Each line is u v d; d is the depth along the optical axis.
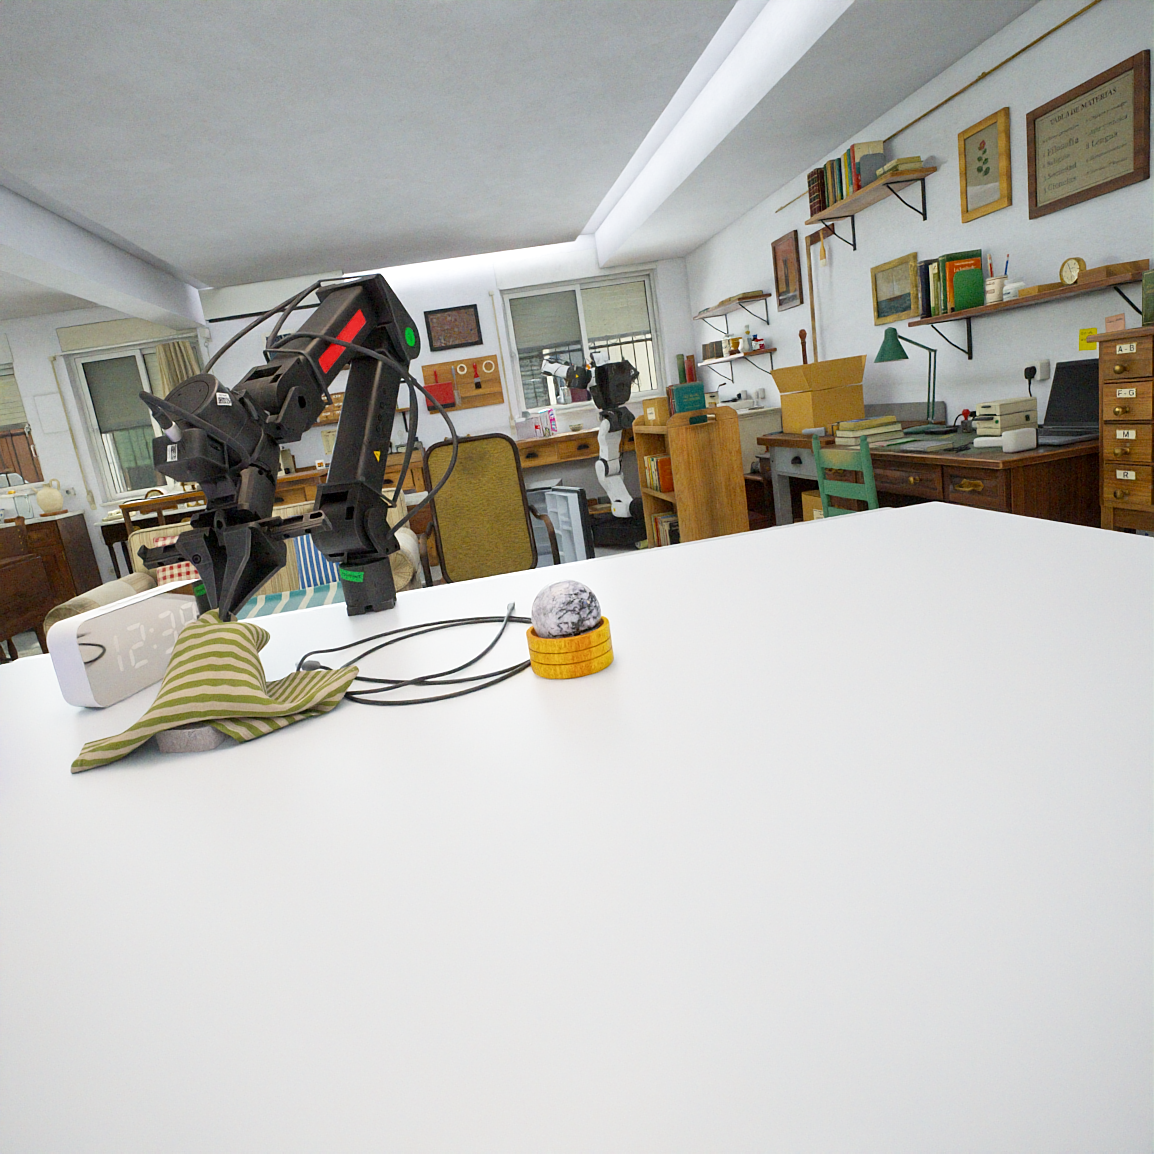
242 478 0.666
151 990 0.292
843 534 0.887
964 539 0.776
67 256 3.939
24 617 4.058
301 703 0.549
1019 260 2.844
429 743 0.485
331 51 2.548
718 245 5.719
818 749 0.398
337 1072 0.240
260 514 0.658
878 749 0.387
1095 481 2.244
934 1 2.434
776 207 4.691
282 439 0.736
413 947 0.294
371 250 5.379
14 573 4.039
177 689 0.531
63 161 3.074
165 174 3.379
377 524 0.844
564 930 0.290
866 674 0.482
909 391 3.673
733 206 4.880
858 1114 0.200
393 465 5.974
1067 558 0.656
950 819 0.320
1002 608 0.560
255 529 0.624
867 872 0.295
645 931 0.283
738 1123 0.203
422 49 2.633
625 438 6.088
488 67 2.848
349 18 2.366
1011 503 2.229
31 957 0.325
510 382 6.521
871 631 0.557
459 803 0.402
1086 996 0.225
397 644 0.723
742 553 0.872
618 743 0.443
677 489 4.091
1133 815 0.303
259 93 2.763
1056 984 0.231
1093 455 2.228
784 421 4.081
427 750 0.474
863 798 0.346
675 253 6.264
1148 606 0.519
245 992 0.283
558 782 0.408
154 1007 0.283
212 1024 0.270
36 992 0.302
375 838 0.379
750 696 0.478
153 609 0.722
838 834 0.322
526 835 0.361
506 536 3.551
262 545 0.641
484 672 0.604
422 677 0.596
